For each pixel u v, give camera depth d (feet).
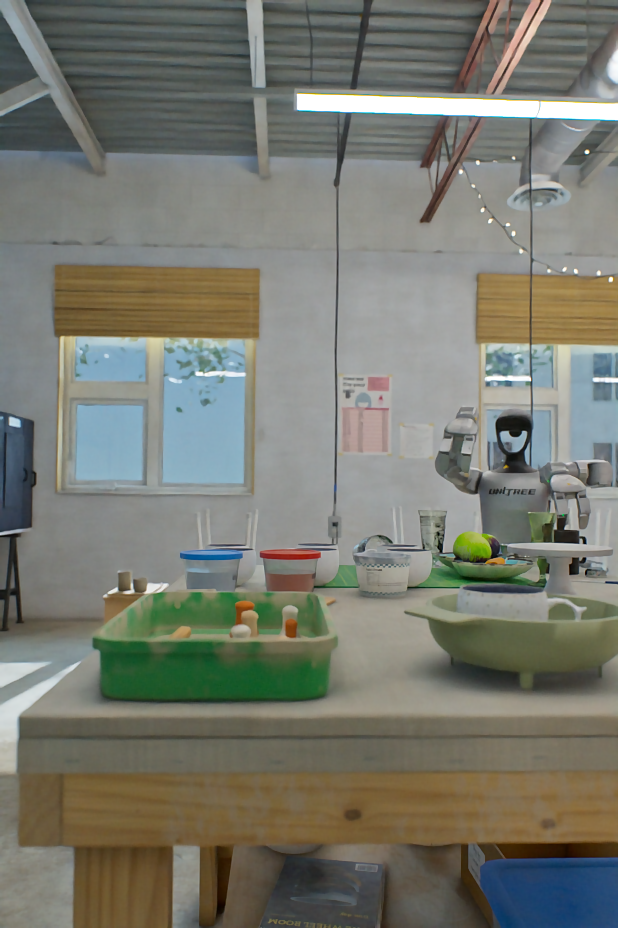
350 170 20.641
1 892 6.428
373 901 4.764
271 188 20.540
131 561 19.868
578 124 12.916
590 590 5.086
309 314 20.268
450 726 2.223
